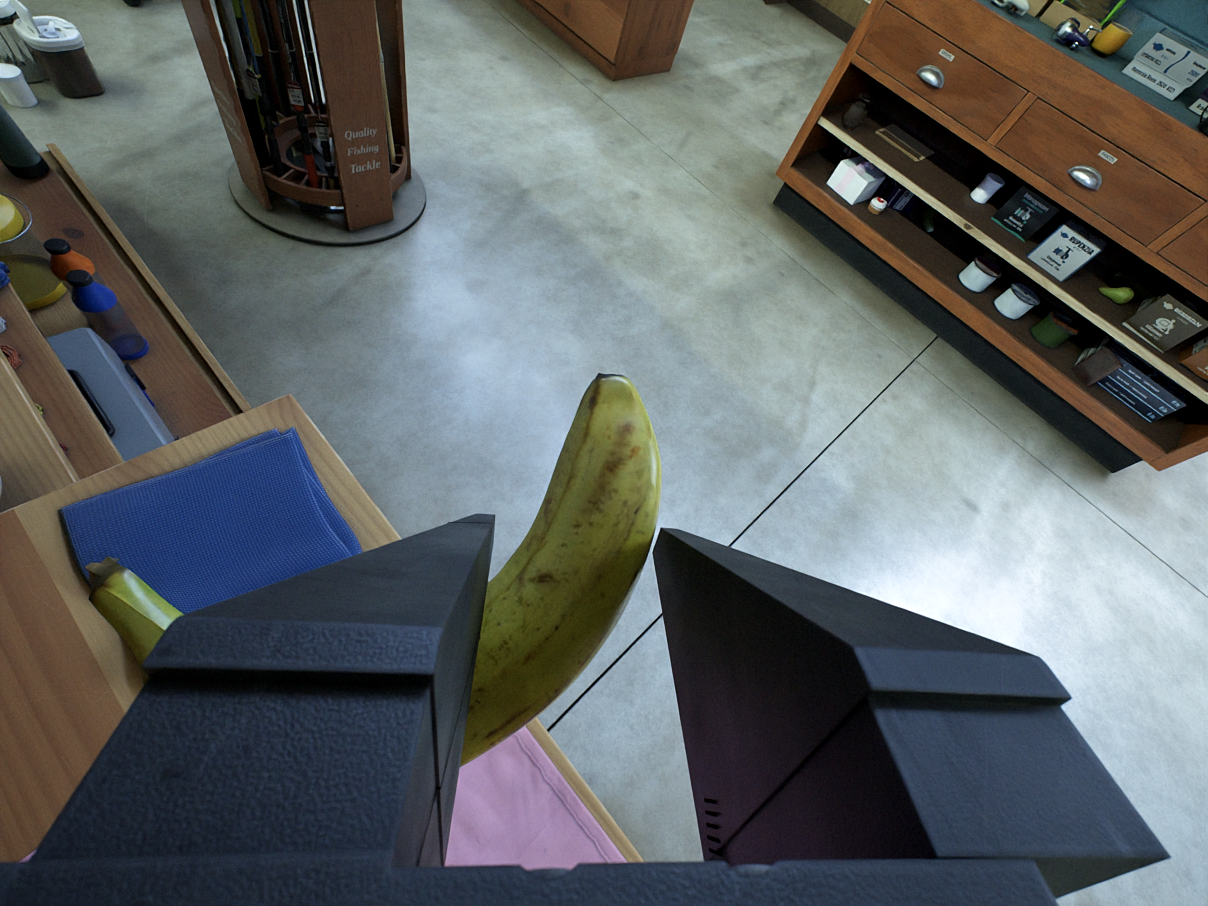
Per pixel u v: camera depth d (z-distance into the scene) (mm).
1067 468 1992
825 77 3519
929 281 2120
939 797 52
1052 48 1595
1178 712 1531
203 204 1582
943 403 2008
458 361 1523
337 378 1392
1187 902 1251
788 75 3368
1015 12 1755
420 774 52
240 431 436
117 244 1293
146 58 1857
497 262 1782
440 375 1481
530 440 1445
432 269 1687
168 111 1749
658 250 2052
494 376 1528
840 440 1760
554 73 2581
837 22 3988
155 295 1247
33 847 289
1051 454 2012
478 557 95
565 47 2758
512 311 1681
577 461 138
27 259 1204
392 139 1645
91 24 1874
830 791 64
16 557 354
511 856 337
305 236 1596
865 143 2103
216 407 1143
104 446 780
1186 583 1826
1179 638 1683
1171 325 1760
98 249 1272
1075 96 1608
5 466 469
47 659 331
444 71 2327
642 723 1143
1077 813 53
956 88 1785
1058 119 1654
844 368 1966
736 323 1941
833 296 2197
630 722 1137
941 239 2300
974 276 2096
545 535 135
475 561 89
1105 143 1609
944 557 1609
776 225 2377
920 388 2020
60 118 1613
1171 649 1650
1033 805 53
